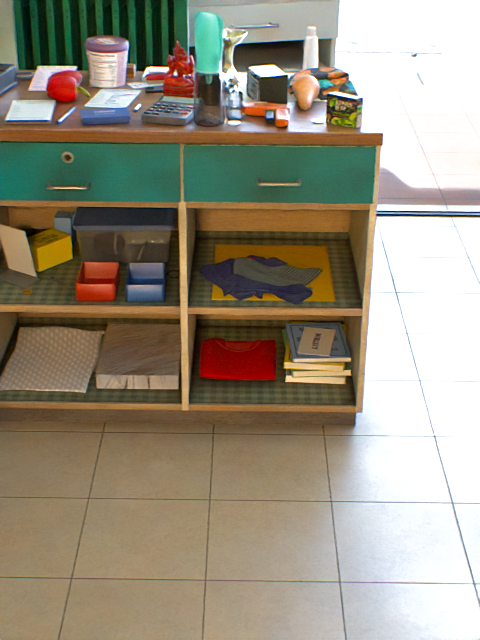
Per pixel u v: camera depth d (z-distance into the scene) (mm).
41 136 2622
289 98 2855
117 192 2700
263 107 2702
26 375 3126
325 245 3227
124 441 2999
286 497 2780
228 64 2990
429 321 3639
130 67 3012
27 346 3261
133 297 2882
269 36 4597
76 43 4251
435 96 5988
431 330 3582
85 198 2708
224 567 2541
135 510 2728
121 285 2979
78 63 4296
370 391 3240
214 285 2981
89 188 2670
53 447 2971
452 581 2504
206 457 2934
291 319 3394
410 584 2494
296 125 2654
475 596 2460
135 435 3025
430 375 3326
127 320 3402
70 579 2501
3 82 2868
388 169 4947
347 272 3062
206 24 2531
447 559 2572
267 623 2380
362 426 3073
